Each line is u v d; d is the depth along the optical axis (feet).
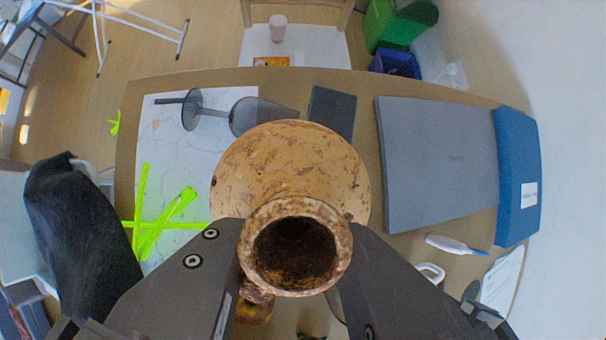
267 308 0.839
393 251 0.250
